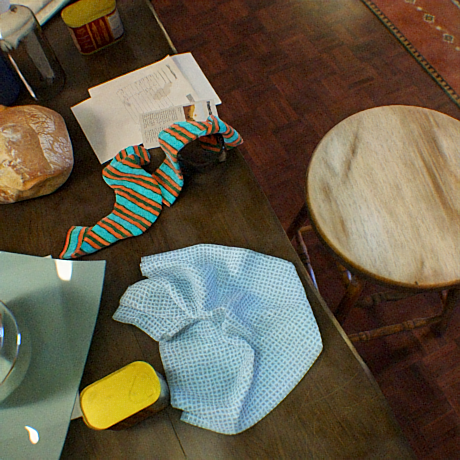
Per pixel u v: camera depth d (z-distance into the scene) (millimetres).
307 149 1723
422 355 1400
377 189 954
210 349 683
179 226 780
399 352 1408
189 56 941
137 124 869
